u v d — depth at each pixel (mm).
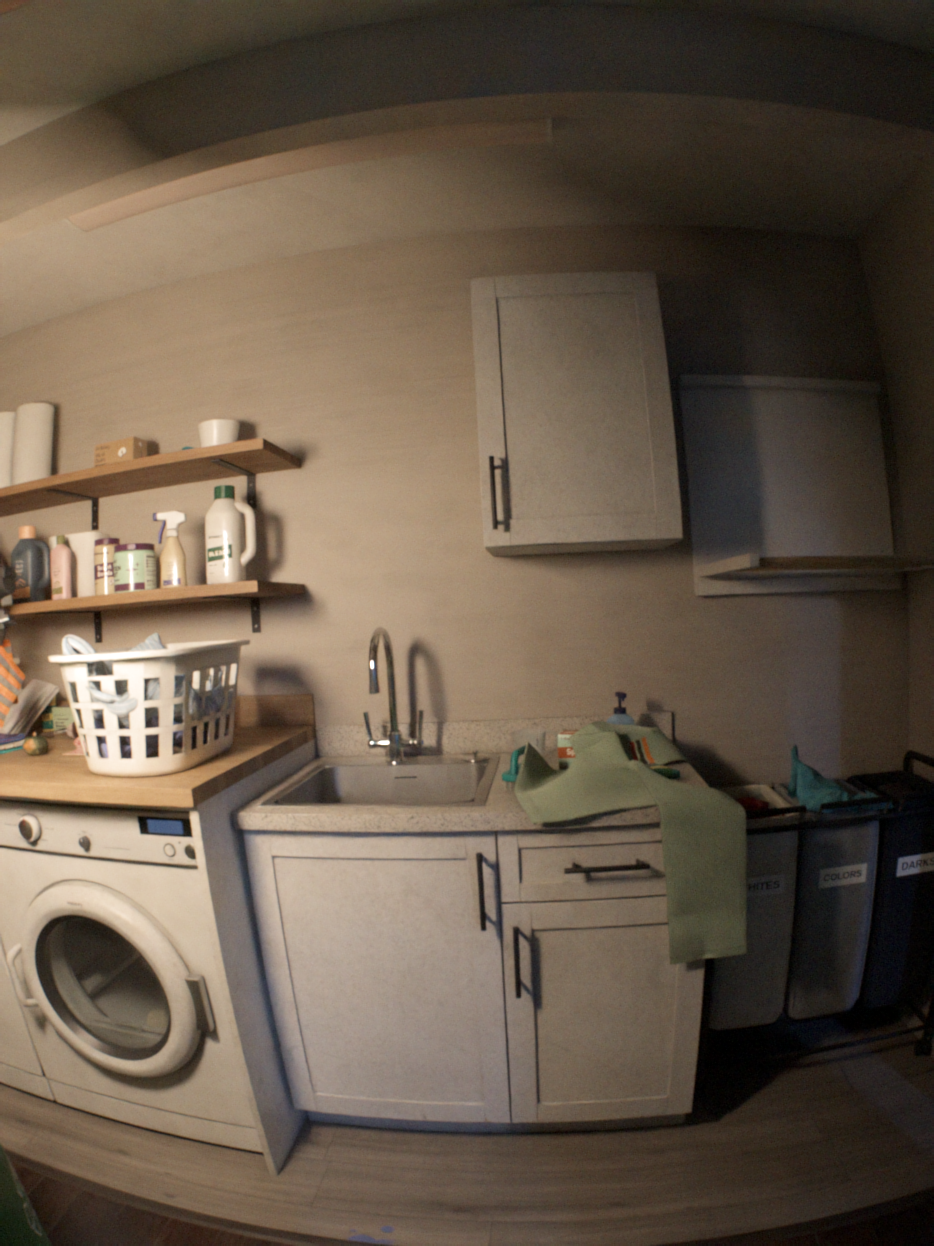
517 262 1952
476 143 1396
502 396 1676
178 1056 1374
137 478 1896
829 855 1592
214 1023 1409
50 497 1960
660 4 933
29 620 2148
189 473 1928
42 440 1927
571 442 1669
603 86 968
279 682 2081
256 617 2068
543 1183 1359
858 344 1880
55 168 1056
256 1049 1414
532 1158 1458
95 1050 1402
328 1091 1526
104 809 1394
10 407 2116
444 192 1713
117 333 2066
